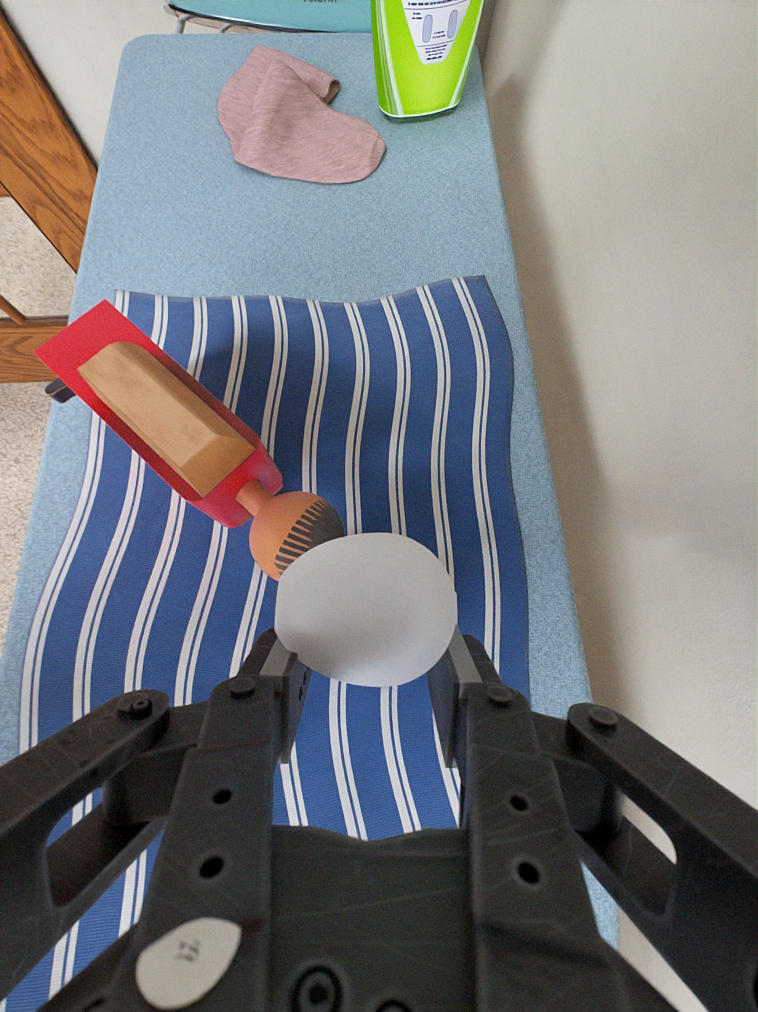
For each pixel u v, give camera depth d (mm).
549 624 256
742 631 217
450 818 226
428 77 344
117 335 223
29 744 232
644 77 271
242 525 255
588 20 332
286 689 90
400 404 297
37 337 1087
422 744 235
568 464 398
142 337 223
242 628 251
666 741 278
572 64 359
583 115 345
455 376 303
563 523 414
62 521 269
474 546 268
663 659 278
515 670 247
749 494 209
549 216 415
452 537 270
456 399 297
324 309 319
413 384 302
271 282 326
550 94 401
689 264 241
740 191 207
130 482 276
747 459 210
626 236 297
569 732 78
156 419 189
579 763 75
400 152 369
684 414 250
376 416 294
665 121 255
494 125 566
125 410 190
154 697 79
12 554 1139
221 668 245
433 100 362
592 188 337
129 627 251
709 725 241
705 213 228
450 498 277
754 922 51
